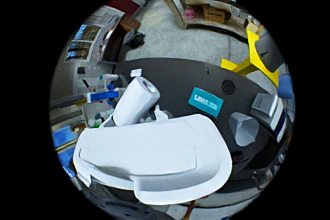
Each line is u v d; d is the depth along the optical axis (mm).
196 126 66
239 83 223
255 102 178
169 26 1005
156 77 360
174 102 350
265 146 286
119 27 859
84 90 1088
